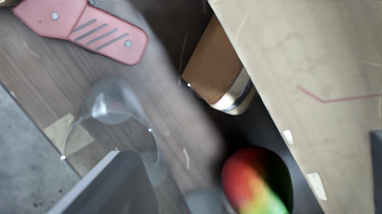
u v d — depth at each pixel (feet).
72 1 0.735
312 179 0.506
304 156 0.484
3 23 0.878
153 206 0.222
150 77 0.931
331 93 0.405
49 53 0.911
